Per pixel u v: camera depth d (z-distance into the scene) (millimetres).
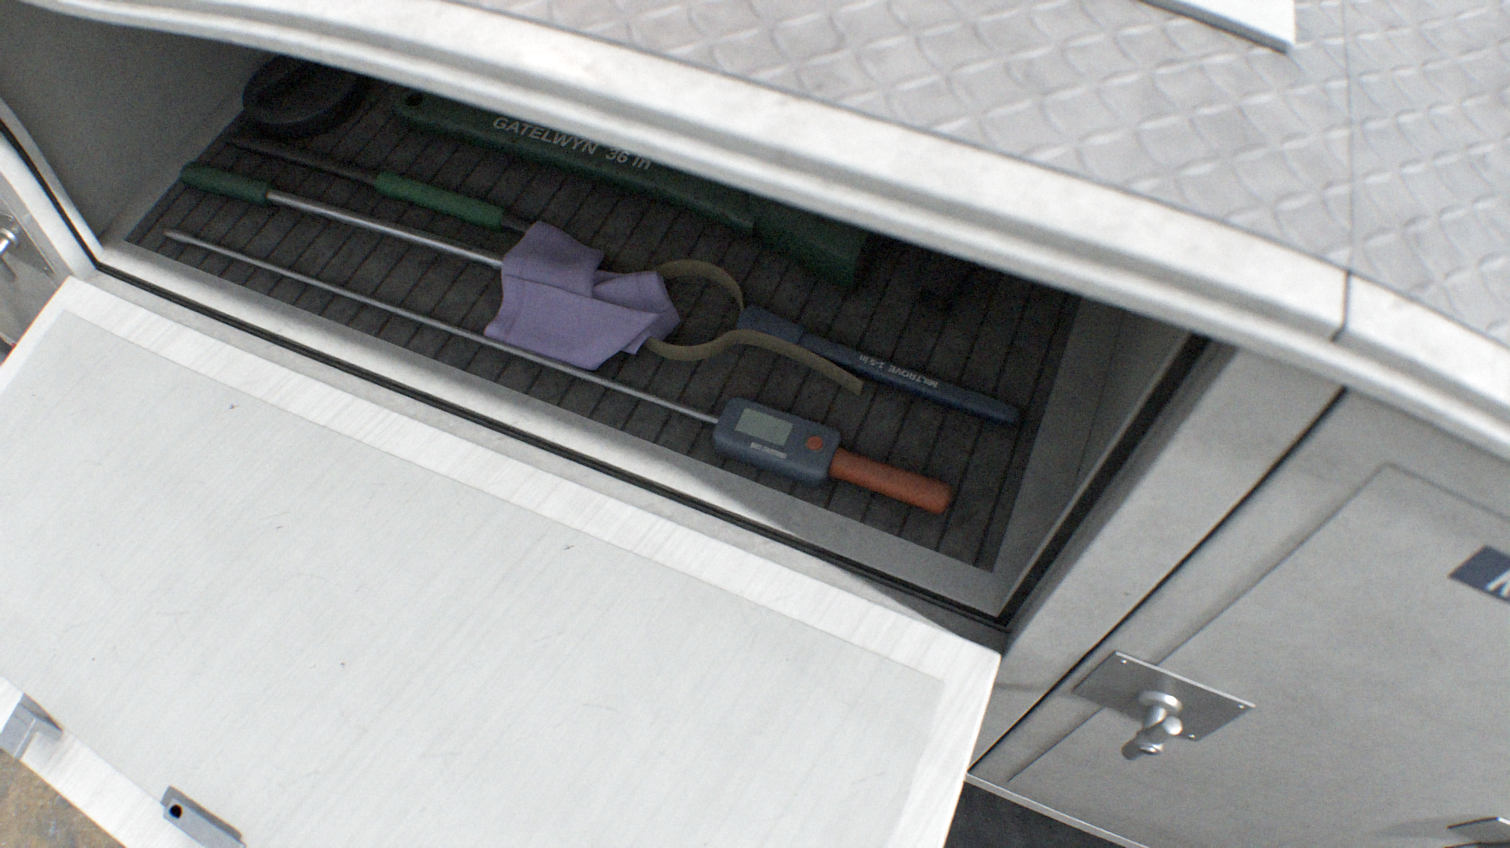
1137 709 853
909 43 498
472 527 933
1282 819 941
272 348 1091
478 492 952
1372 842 900
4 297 1413
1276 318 424
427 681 856
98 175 1127
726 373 1046
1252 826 993
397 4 526
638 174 1145
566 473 1005
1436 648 577
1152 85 482
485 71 510
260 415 1001
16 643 866
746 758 820
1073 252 445
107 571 909
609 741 828
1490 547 475
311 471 966
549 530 931
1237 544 589
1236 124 469
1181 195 442
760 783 809
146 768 811
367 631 880
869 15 510
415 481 959
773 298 1099
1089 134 463
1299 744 780
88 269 1153
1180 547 618
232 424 996
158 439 987
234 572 910
